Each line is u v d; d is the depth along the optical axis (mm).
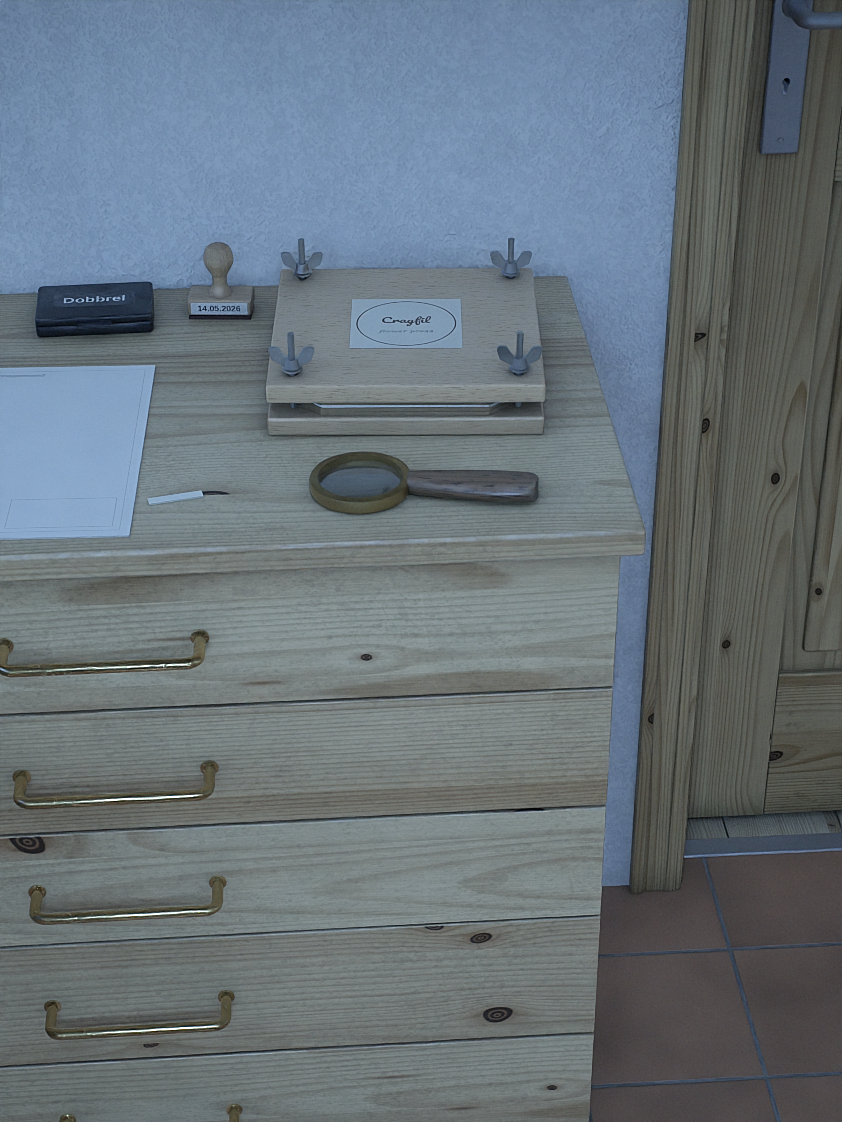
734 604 2452
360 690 1755
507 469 1749
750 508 2380
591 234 2062
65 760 1772
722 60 1961
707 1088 2255
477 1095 2029
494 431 1795
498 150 2007
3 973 1898
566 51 1959
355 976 1932
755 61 2093
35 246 2026
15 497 1709
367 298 1915
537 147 2008
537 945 1928
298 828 1831
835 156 2155
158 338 1958
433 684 1757
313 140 1988
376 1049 1985
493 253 1939
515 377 1782
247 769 1792
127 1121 2013
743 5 1931
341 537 1659
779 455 2345
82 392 1864
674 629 2312
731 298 2234
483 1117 2046
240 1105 2012
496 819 1842
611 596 1722
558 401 1850
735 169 2021
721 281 2082
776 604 2456
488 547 1663
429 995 1952
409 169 2011
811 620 2476
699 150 2007
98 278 2049
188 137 1977
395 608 1712
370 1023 1966
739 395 2299
